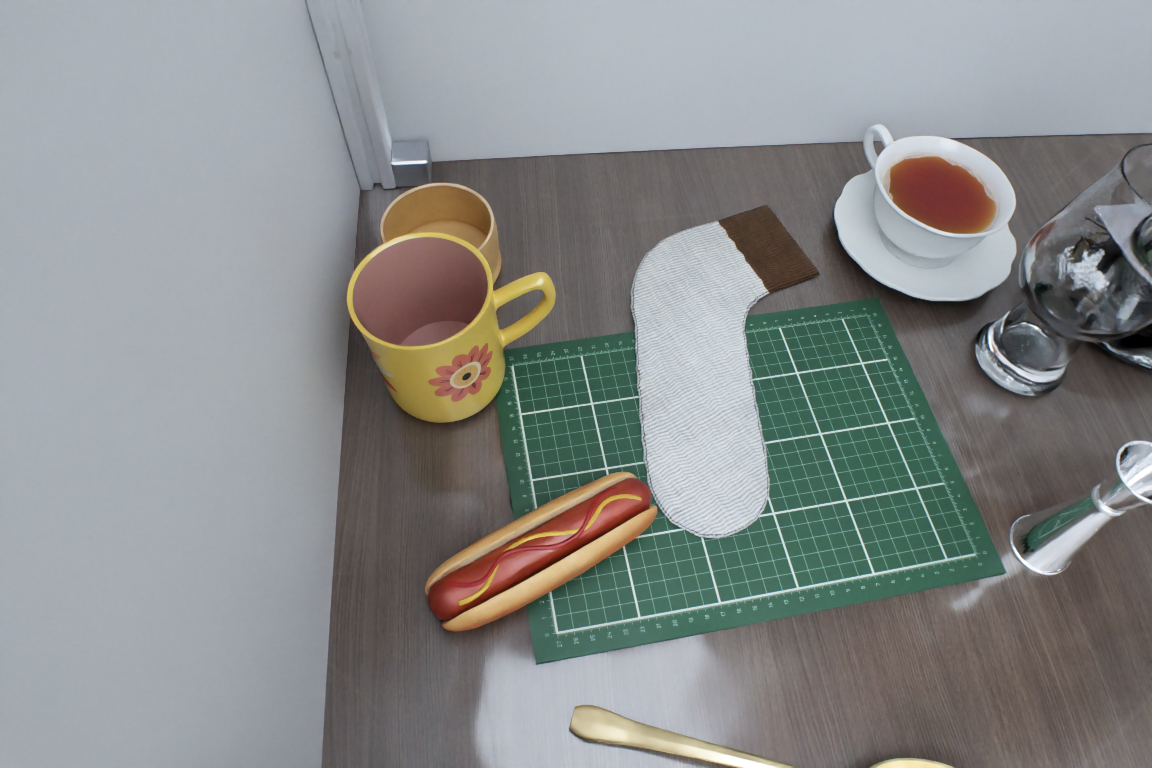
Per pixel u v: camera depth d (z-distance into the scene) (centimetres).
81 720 20.1
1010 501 50.0
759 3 55.2
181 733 25.7
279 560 37.2
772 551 47.8
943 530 48.7
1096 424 53.2
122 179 24.4
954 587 47.0
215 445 30.6
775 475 50.5
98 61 23.2
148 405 25.3
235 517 32.1
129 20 25.3
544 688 43.6
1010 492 50.4
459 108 60.8
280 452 38.6
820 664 44.5
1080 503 43.2
